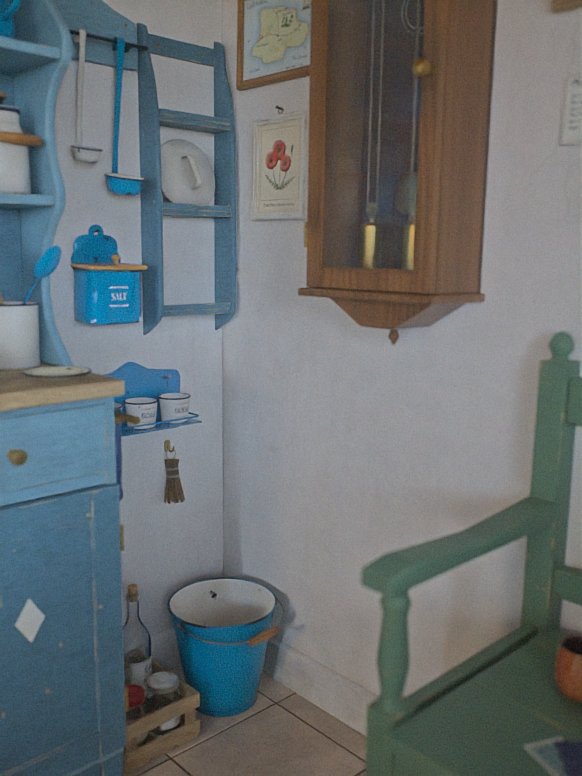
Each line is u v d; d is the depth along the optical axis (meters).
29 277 1.521
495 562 1.416
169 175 1.730
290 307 1.752
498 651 1.216
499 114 1.309
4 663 1.281
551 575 1.275
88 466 1.345
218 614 1.923
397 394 1.545
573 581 1.255
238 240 1.861
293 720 1.757
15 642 1.289
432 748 0.972
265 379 1.845
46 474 1.292
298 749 1.655
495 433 1.385
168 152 1.738
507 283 1.333
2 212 1.493
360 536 1.668
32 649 1.313
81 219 1.640
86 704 1.404
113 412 1.369
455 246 1.301
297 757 1.629
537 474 1.269
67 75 1.575
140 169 1.709
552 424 1.239
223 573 2.067
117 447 1.483
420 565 1.005
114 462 1.385
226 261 1.854
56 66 1.345
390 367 1.550
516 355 1.336
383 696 1.039
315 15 1.389
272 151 1.723
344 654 1.746
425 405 1.495
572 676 1.061
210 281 1.898
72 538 1.336
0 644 1.271
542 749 0.971
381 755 1.040
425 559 1.017
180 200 1.749
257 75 1.728
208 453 1.970
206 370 1.928
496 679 1.131
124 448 1.793
